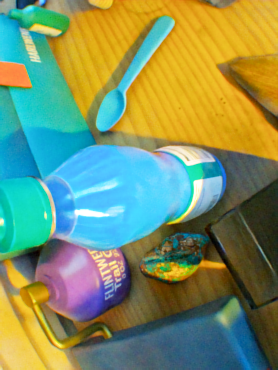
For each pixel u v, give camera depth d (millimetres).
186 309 333
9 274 424
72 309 322
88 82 382
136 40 336
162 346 280
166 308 348
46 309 435
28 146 290
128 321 383
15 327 378
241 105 280
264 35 257
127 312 383
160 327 288
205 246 295
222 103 290
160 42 313
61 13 404
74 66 394
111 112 359
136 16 333
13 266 435
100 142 379
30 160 283
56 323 433
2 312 377
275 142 266
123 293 360
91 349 342
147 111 338
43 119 327
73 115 372
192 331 260
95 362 341
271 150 269
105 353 327
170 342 275
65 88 389
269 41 255
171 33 311
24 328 394
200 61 297
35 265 471
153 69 328
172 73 316
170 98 320
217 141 297
